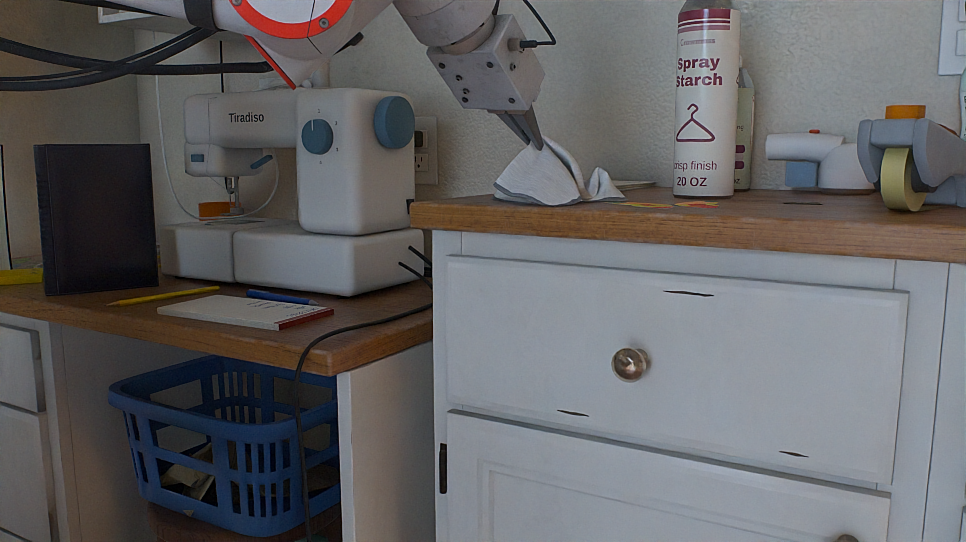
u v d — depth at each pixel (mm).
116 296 1096
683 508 721
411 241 1163
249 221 1288
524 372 784
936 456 623
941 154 653
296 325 917
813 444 652
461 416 836
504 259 791
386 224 1111
